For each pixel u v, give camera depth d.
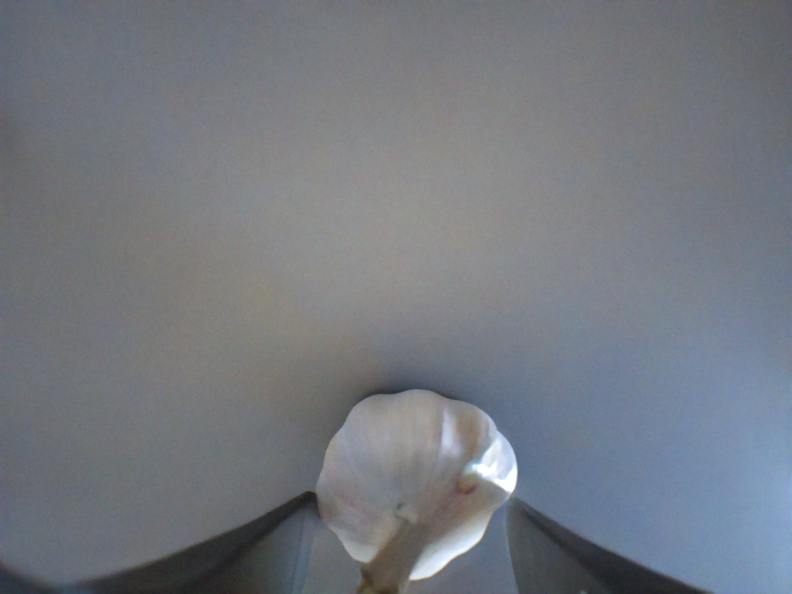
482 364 0.155
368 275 0.156
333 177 0.155
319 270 0.157
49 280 0.166
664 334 0.149
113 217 0.162
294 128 0.155
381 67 0.151
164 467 0.167
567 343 0.152
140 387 0.166
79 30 0.159
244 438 0.164
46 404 0.169
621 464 0.153
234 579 0.074
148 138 0.159
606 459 0.154
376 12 0.150
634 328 0.150
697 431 0.151
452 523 0.114
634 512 0.154
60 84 0.161
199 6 0.155
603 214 0.149
